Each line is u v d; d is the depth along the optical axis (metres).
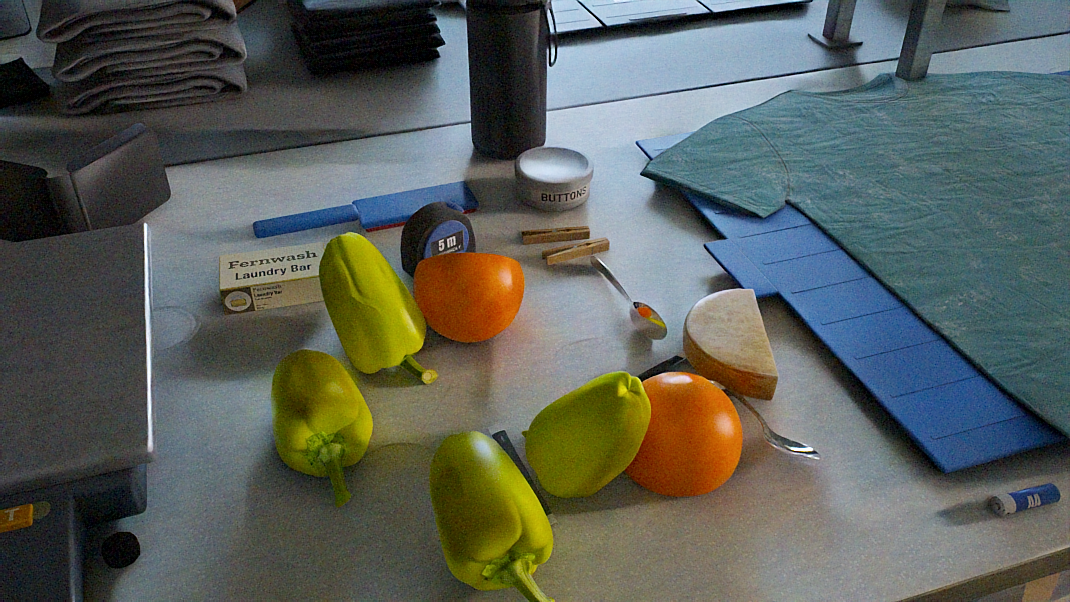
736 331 0.819
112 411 0.691
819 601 0.639
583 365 0.836
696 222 1.031
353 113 1.249
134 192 1.014
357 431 0.701
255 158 1.146
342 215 1.004
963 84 1.280
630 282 0.939
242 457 0.745
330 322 0.885
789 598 0.641
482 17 1.042
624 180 1.106
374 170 1.123
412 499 0.710
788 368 0.834
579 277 0.946
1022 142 1.144
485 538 0.600
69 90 1.229
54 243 0.871
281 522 0.692
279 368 0.742
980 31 1.491
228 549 0.673
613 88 1.316
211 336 0.868
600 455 0.650
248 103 1.272
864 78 1.345
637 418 0.640
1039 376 0.799
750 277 0.917
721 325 0.827
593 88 1.316
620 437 0.641
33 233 0.975
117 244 0.871
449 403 0.796
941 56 1.409
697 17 1.543
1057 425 0.747
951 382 0.798
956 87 1.272
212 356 0.844
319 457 0.697
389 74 1.353
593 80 1.338
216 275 0.946
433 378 0.813
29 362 0.735
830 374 0.827
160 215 1.038
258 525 0.690
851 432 0.769
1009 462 0.744
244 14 1.545
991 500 0.702
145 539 0.680
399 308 0.793
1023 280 0.911
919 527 0.691
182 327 0.878
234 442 0.758
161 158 1.039
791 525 0.691
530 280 0.941
